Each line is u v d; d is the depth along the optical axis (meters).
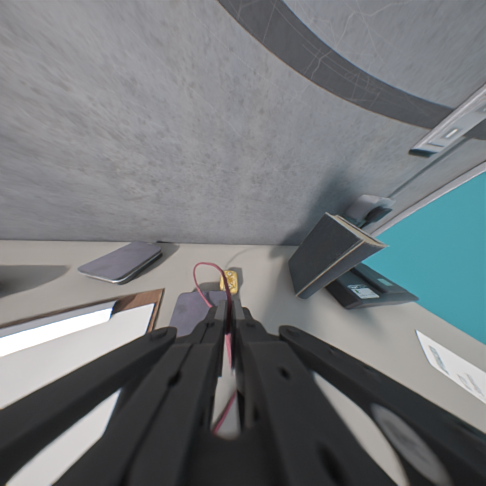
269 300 0.269
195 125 0.205
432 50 0.239
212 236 0.367
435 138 0.322
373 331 0.278
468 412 0.229
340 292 0.306
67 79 0.173
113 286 0.226
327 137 0.265
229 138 0.224
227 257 0.350
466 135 0.354
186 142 0.215
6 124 0.189
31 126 0.190
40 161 0.209
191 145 0.219
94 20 0.158
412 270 0.487
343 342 0.242
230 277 0.272
